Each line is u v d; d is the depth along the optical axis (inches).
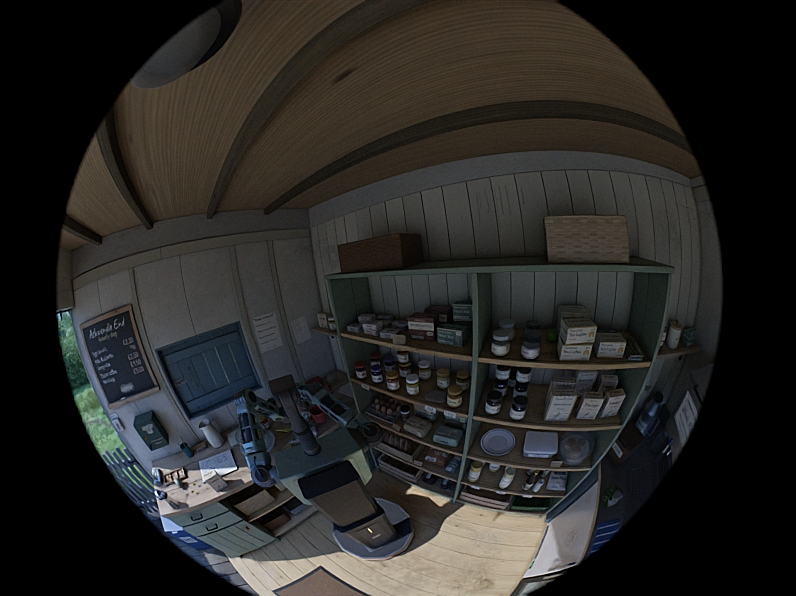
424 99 15.73
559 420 21.42
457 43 6.90
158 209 21.16
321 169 32.94
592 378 22.41
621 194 16.15
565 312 24.58
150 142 6.30
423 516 35.71
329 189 47.21
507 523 24.20
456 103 16.04
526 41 4.18
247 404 25.63
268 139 18.77
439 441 37.10
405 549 21.51
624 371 17.46
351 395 57.67
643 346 12.95
